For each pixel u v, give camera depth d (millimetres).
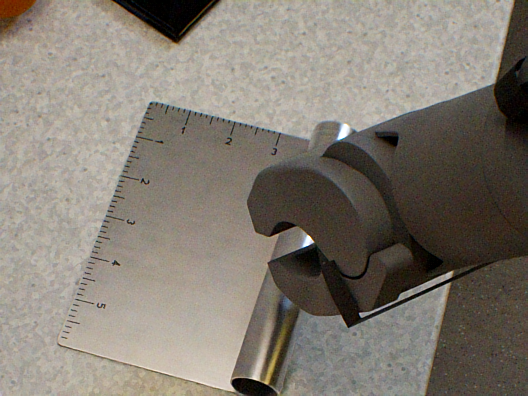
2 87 857
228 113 845
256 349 760
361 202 611
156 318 795
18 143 842
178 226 816
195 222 817
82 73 859
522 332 1751
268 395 774
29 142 842
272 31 866
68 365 788
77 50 865
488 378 1730
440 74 851
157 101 850
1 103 853
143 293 801
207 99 850
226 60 859
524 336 1749
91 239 817
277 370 759
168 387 781
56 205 826
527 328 1753
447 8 869
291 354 770
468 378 1730
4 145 842
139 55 863
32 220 822
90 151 838
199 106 848
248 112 845
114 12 875
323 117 843
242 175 828
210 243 812
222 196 823
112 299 800
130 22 872
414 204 586
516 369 1733
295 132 839
